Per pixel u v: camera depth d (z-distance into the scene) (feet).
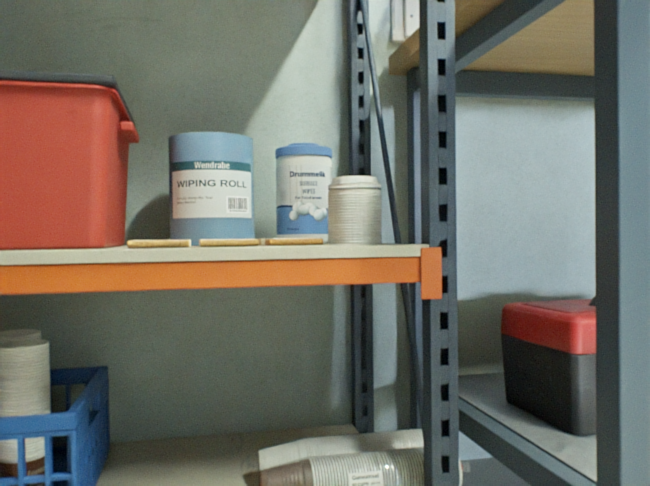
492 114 4.298
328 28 4.047
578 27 3.182
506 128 4.321
